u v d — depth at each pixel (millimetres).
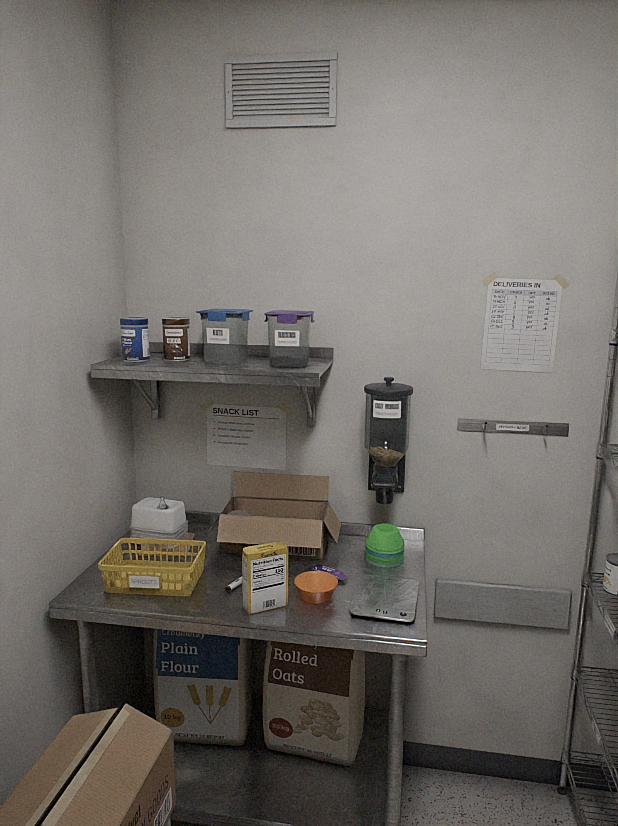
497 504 2030
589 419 1927
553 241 1835
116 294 2015
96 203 1863
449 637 2157
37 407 1616
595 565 2022
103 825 1259
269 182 1928
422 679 2208
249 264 1992
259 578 1606
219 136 1922
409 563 1911
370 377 2008
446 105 1803
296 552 1930
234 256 1994
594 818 1878
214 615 1611
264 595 1623
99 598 1687
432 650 2178
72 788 1297
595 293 1847
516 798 2151
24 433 1566
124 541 1865
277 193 1931
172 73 1905
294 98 1861
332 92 1833
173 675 1973
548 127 1774
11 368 1503
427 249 1896
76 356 1792
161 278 2048
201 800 1816
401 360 1980
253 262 1989
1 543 1496
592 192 1791
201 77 1894
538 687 2144
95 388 1908
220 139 1924
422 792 2171
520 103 1772
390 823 1692
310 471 2108
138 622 1630
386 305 1951
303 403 2062
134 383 1961
